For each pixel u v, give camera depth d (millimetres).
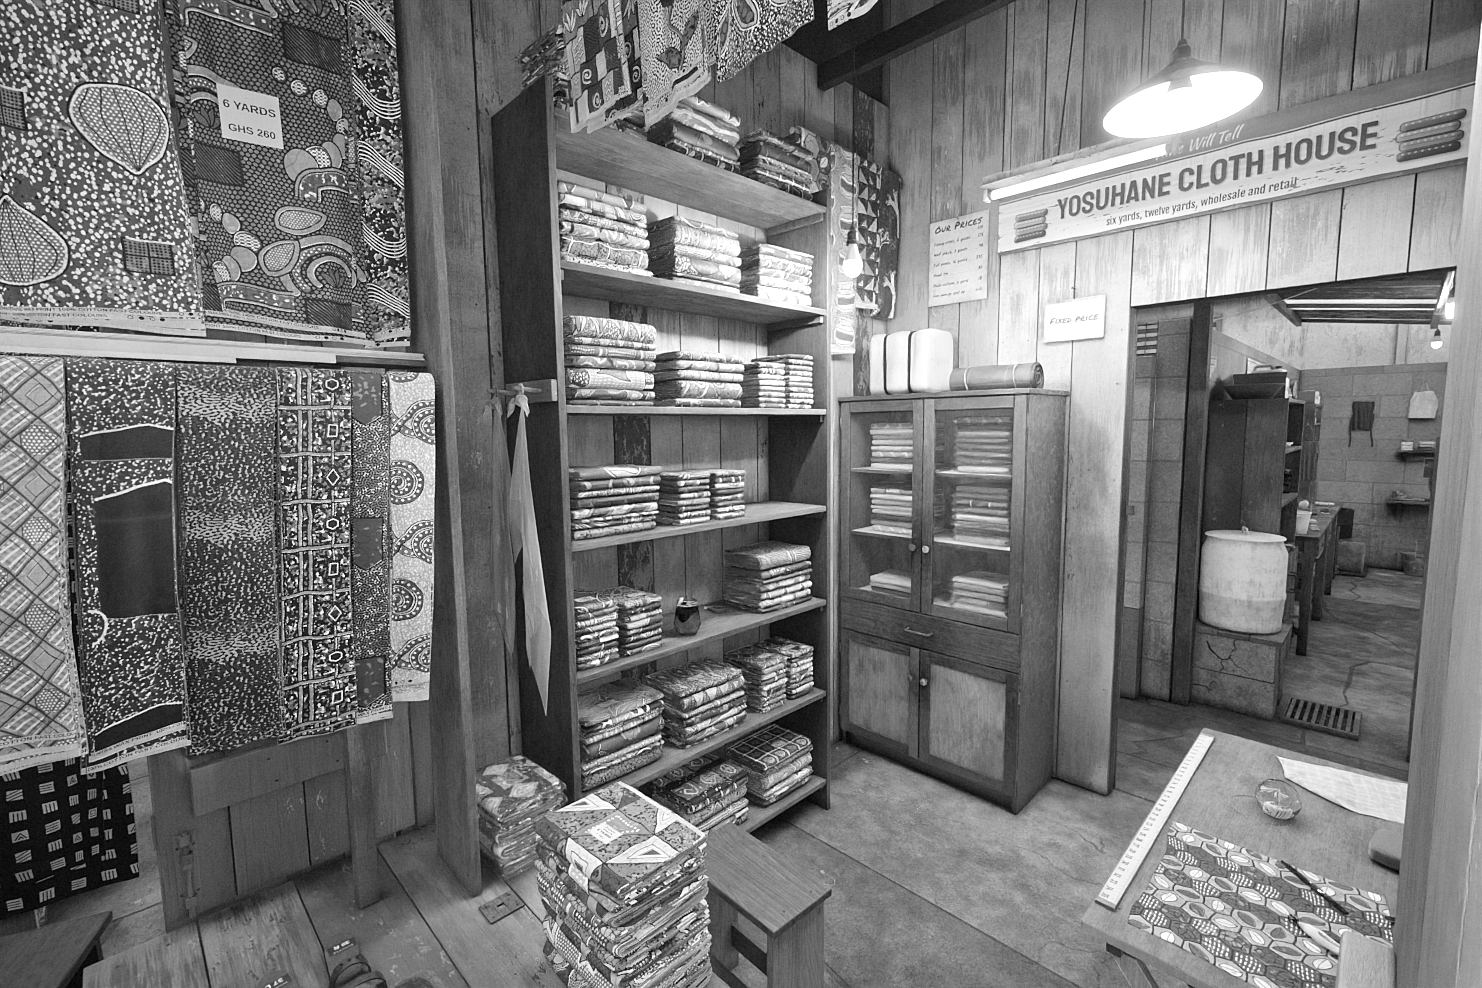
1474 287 243
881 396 2977
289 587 1262
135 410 1085
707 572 2635
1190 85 1478
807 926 1650
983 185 2393
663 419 2427
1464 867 144
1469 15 1935
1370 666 4303
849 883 2322
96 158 1127
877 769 3085
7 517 992
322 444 1275
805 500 2705
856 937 2078
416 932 1449
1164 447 3691
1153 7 2485
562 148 1909
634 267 1978
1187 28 2416
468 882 1560
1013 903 2217
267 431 1211
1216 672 3695
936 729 2930
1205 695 3741
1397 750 3213
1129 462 2755
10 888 1195
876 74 3288
